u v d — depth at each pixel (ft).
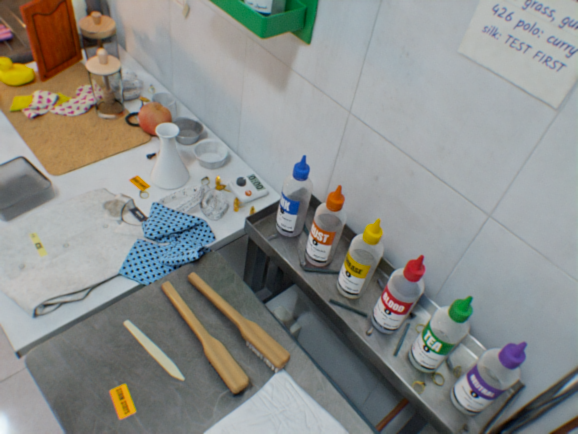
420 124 2.494
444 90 2.304
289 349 2.783
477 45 2.082
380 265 3.057
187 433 2.406
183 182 3.688
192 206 3.456
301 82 3.057
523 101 2.041
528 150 2.115
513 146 2.159
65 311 2.891
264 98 3.429
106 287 3.036
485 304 2.677
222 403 2.527
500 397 2.607
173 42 4.074
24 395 5.276
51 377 2.496
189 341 2.732
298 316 4.464
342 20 2.595
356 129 2.862
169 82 4.442
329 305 2.724
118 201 3.495
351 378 4.196
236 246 4.848
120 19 4.663
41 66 4.202
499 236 2.418
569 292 2.256
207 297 2.892
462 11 2.076
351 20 2.549
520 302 2.491
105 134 3.956
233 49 3.463
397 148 2.682
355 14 2.513
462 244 2.620
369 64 2.582
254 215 3.121
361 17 2.492
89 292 2.996
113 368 2.571
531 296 2.425
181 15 3.799
